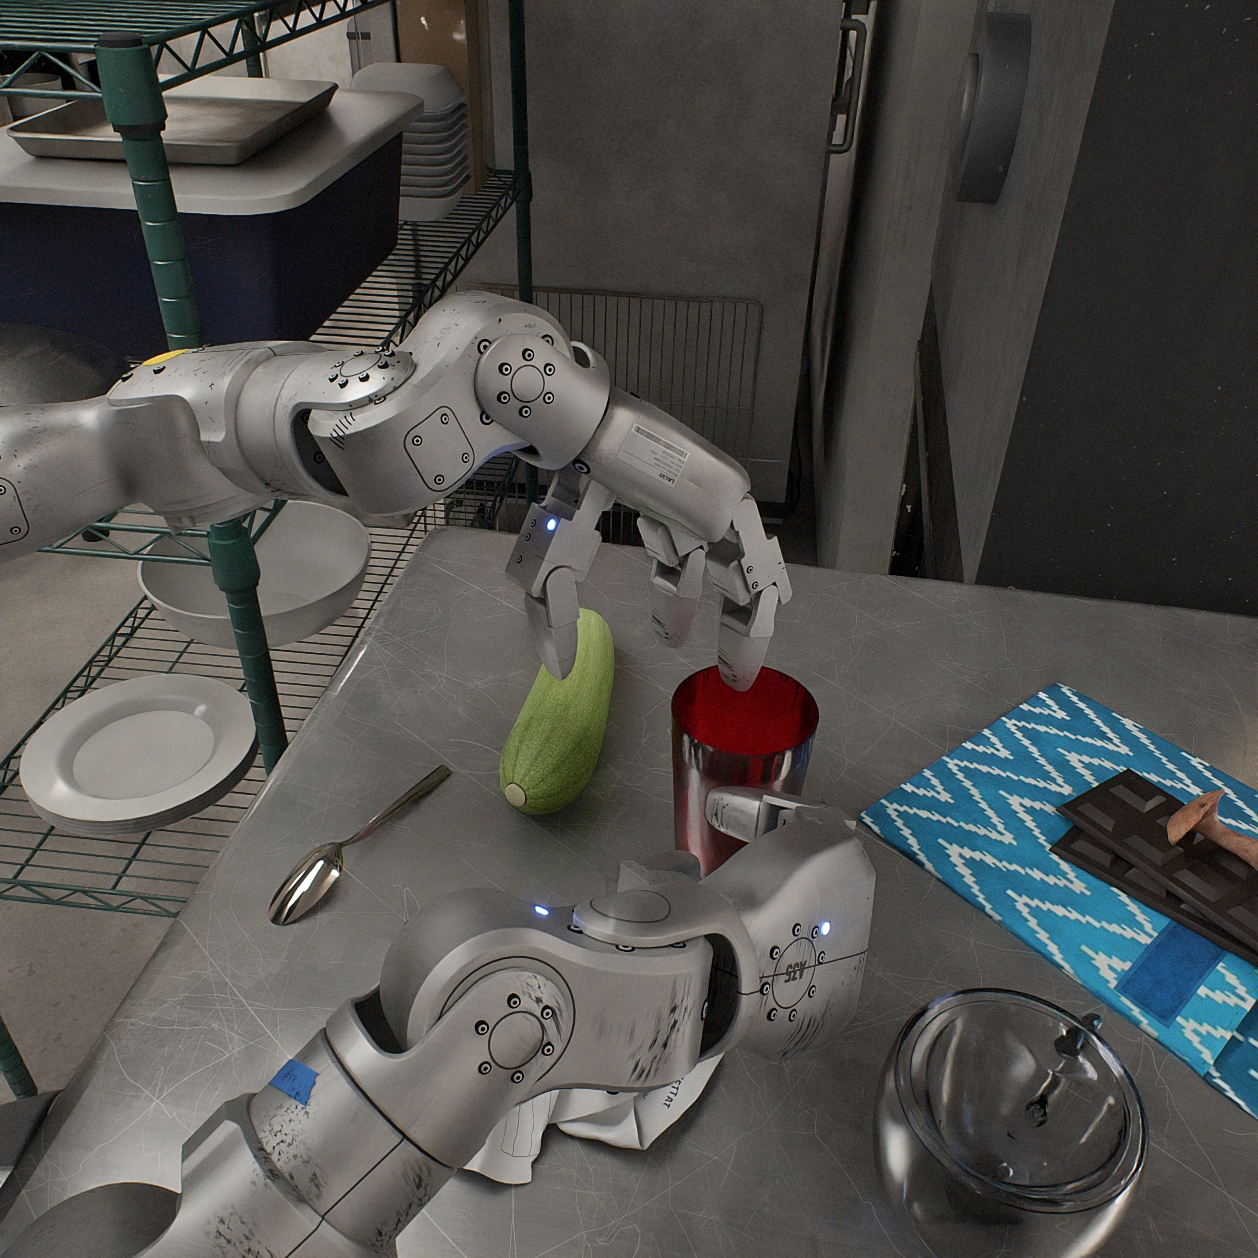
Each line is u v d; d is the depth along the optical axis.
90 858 1.784
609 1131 0.469
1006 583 0.939
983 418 1.013
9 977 1.597
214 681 1.371
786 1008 0.397
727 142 1.959
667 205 2.032
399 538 2.613
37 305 1.107
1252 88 0.706
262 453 0.444
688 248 2.073
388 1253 0.318
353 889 0.587
